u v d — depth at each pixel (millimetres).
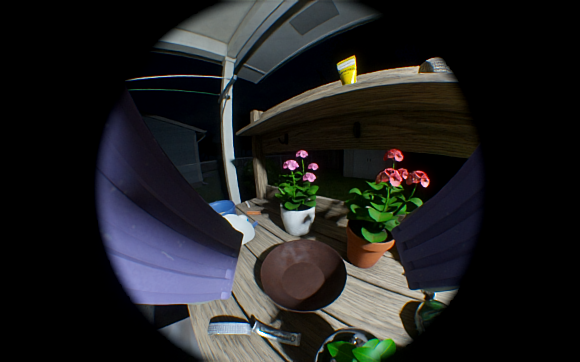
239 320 116
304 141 452
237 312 130
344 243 310
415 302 92
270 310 141
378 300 128
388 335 64
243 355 62
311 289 182
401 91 129
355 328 68
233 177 1015
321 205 469
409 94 127
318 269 231
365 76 228
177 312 386
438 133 149
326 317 123
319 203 473
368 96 181
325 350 56
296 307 130
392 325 76
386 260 213
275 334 94
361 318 107
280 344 84
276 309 144
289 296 167
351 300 145
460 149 114
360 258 203
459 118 96
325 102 241
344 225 402
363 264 204
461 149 112
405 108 184
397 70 162
